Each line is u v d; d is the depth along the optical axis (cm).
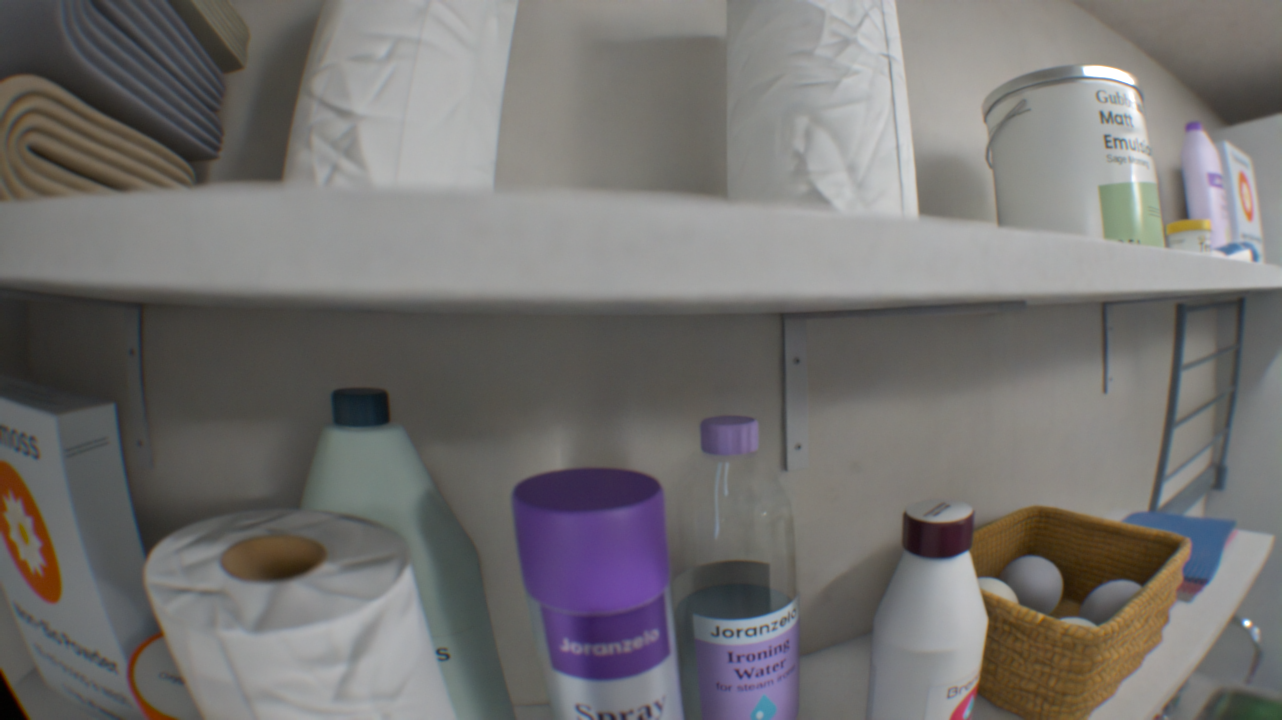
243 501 22.7
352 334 28.5
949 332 49.3
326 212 7.9
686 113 40.1
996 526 43.7
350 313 28.5
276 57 26.3
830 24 27.7
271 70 26.1
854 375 44.2
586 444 34.6
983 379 50.9
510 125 34.3
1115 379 63.1
